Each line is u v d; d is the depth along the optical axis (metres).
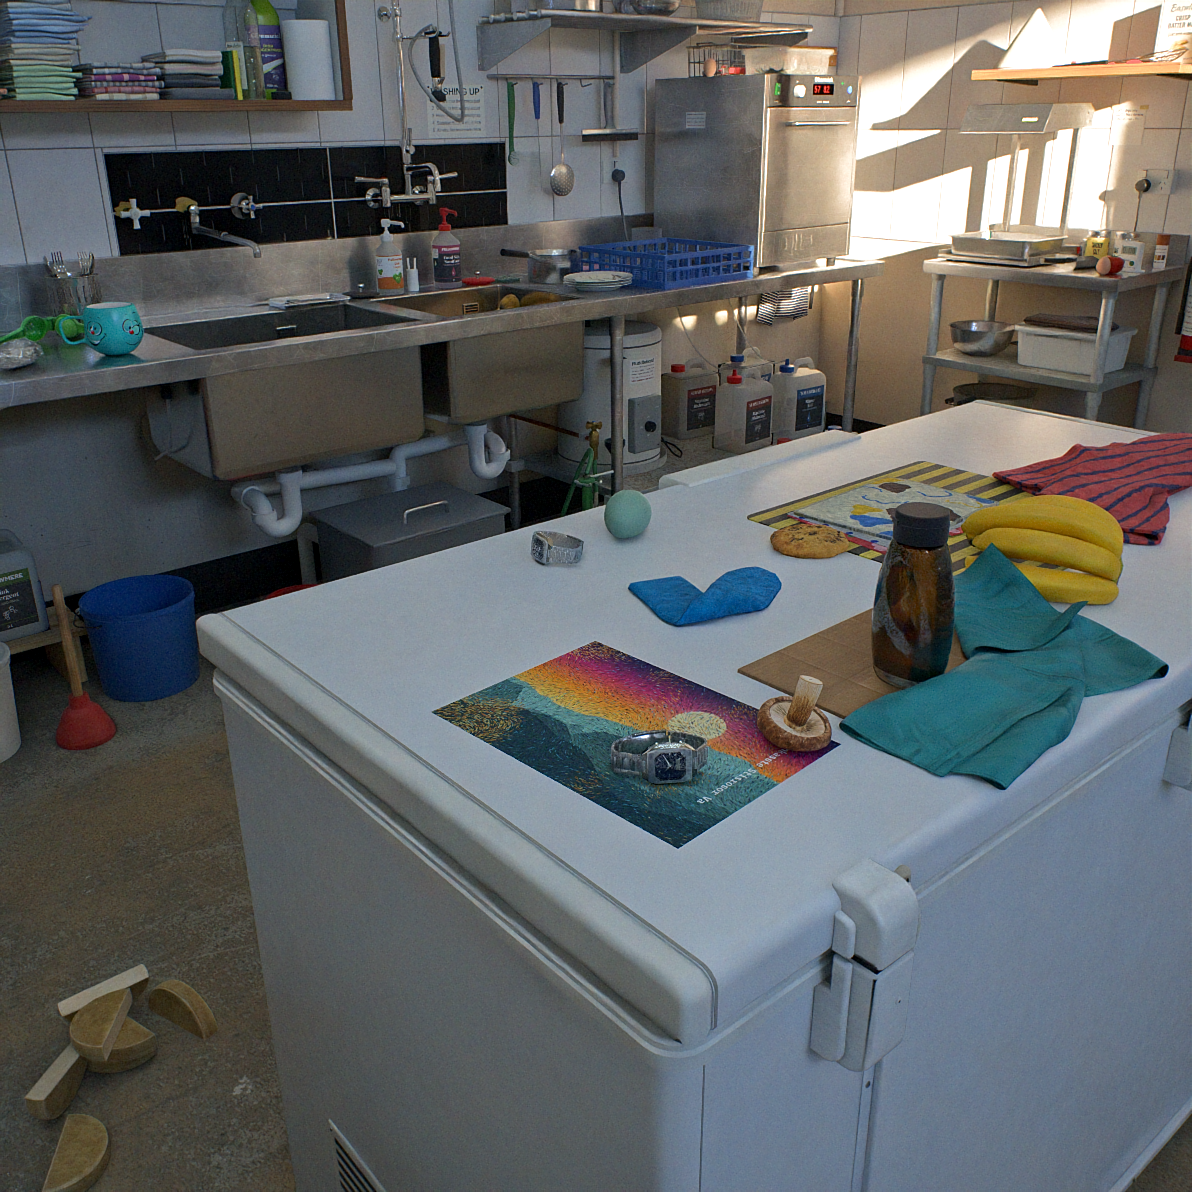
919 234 4.459
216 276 3.148
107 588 3.016
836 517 1.483
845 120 3.737
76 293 2.760
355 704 1.044
